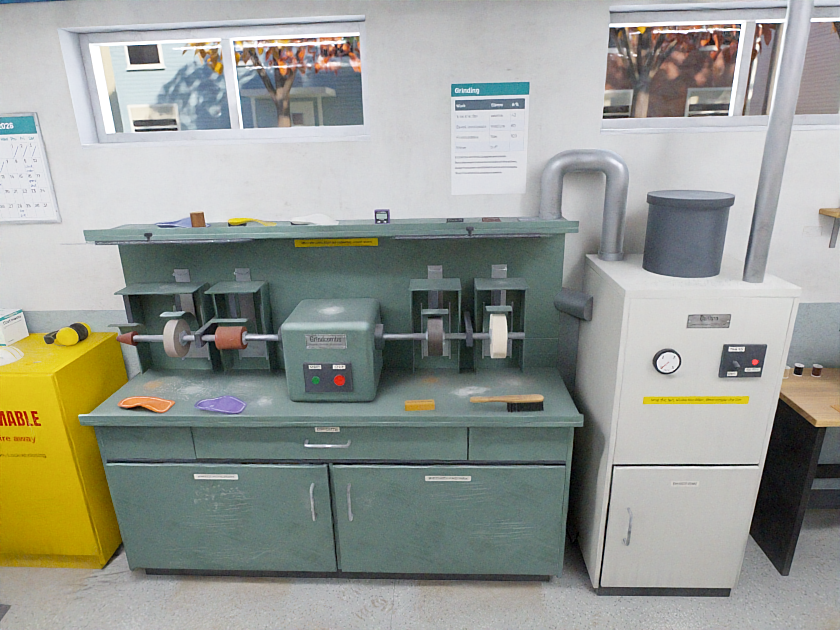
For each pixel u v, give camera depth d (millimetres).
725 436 1912
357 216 2269
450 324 2300
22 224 2345
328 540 2152
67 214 2322
